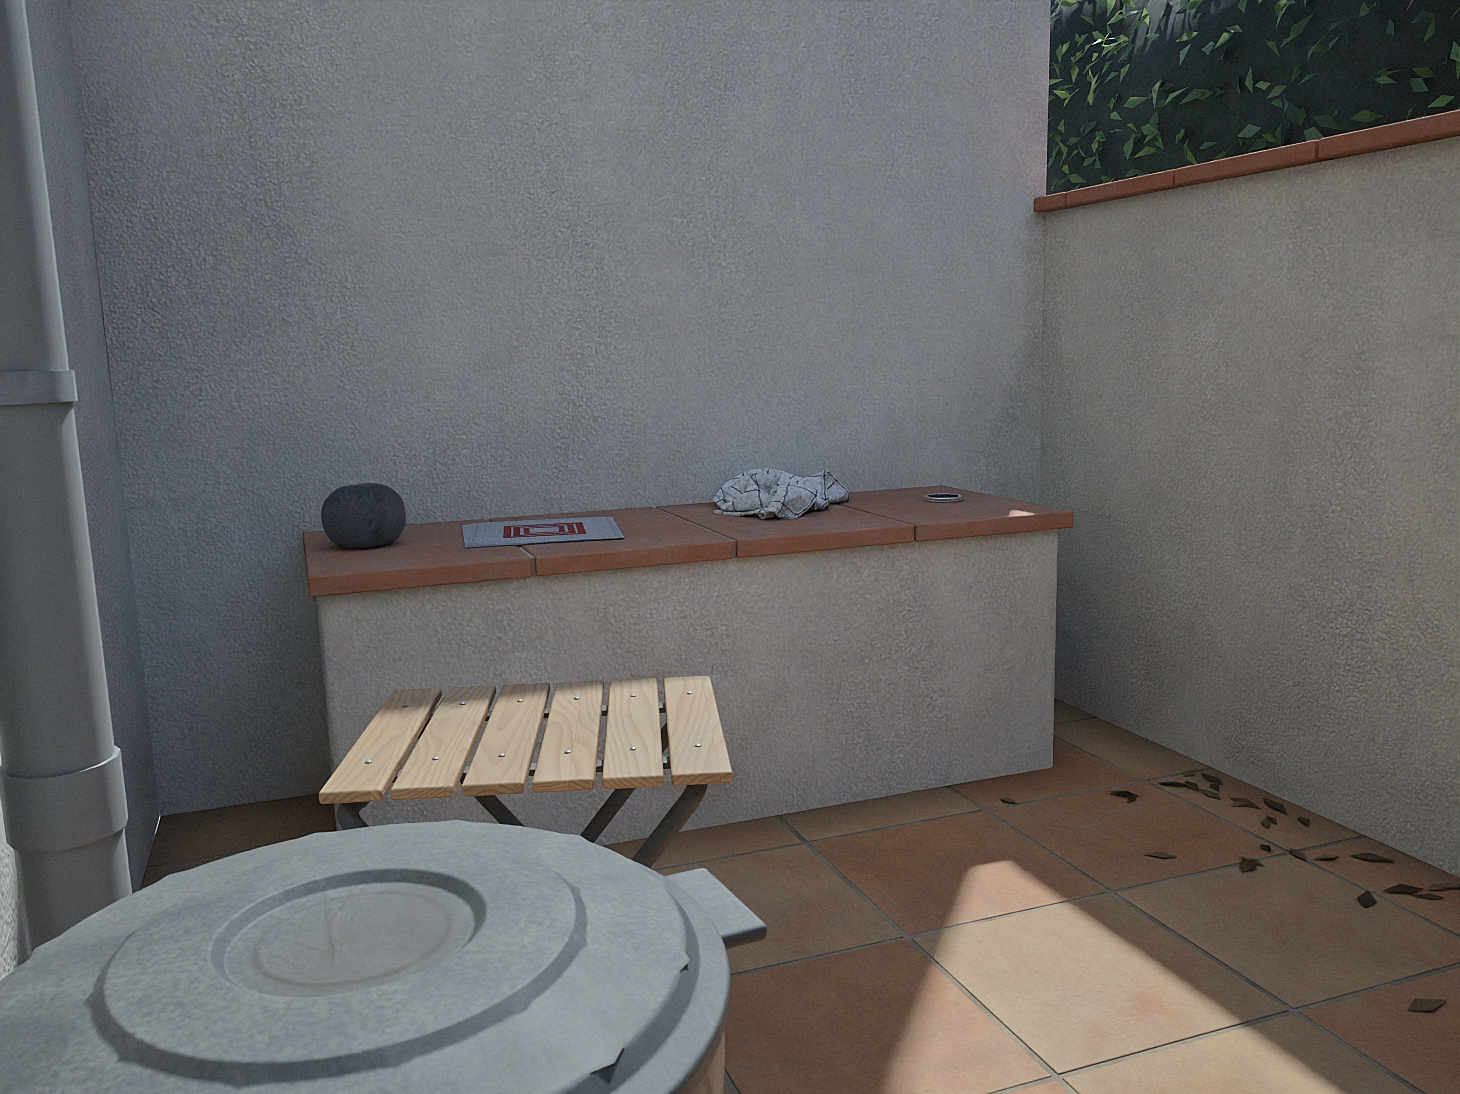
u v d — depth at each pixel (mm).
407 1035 468
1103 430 2318
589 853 657
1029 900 1635
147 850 1840
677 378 2214
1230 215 1964
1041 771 2118
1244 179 1930
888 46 2259
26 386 874
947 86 2314
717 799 1907
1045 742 2120
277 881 605
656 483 2228
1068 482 2435
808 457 2330
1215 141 3075
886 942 1534
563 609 1768
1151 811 1928
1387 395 1714
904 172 2308
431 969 514
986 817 1921
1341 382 1787
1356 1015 1342
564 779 992
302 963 534
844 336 2316
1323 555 1848
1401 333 1684
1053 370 2453
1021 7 2341
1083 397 2367
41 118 1496
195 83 1862
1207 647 2101
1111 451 2300
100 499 1691
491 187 2040
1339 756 1852
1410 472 1691
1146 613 2244
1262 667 1985
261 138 1905
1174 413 2128
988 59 2334
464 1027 477
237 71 1880
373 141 1964
